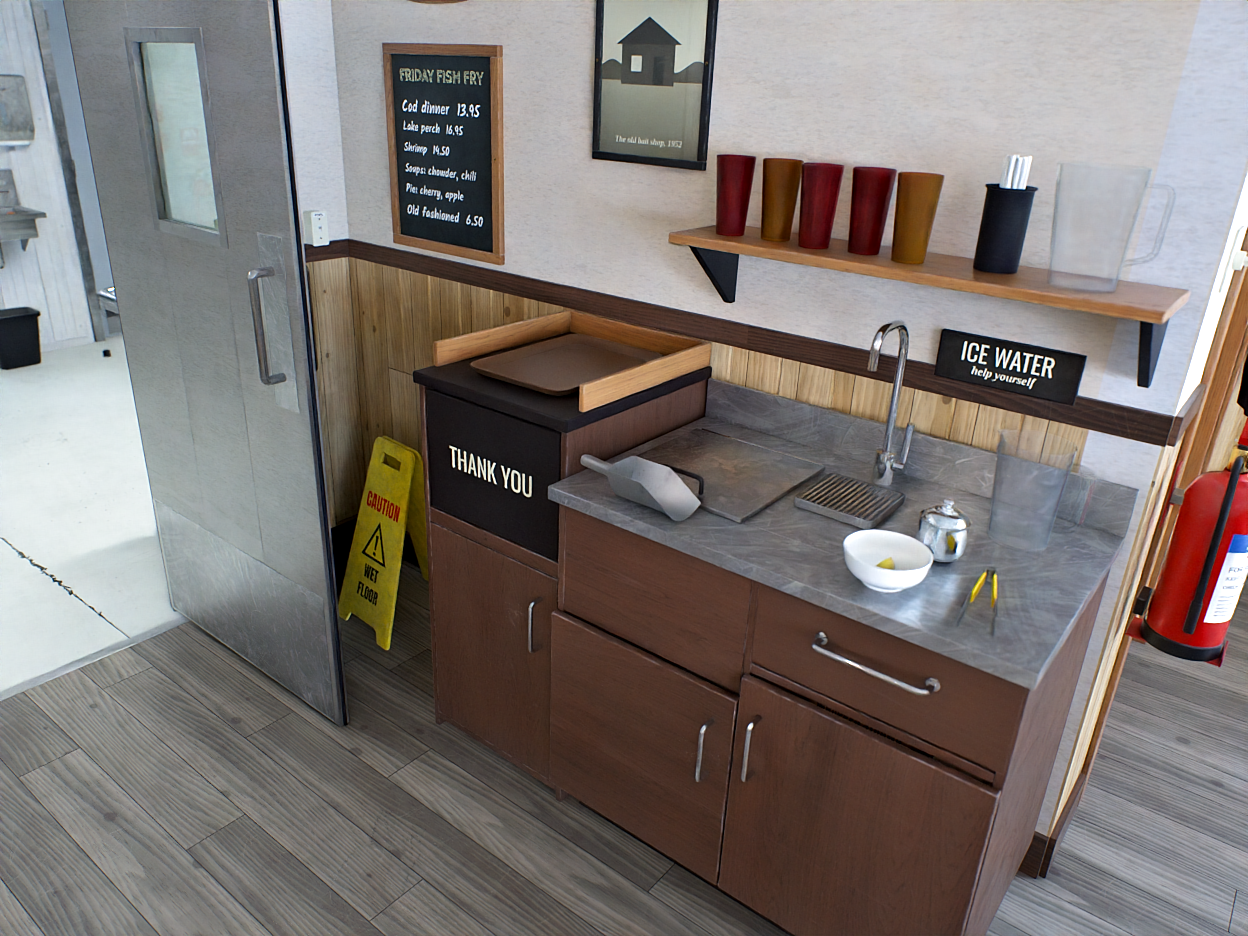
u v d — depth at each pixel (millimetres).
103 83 2295
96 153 2426
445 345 2178
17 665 2718
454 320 2858
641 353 2316
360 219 3002
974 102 1749
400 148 2766
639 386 2063
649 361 2085
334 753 2427
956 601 1529
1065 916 2041
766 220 2093
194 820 2193
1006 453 1905
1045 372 1793
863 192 1934
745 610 1689
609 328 2434
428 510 2285
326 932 1925
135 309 2546
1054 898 2086
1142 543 1895
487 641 2286
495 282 2677
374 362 3181
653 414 2140
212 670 2735
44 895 1981
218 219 2132
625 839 2194
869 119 1882
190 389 2476
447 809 2260
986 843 1496
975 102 1748
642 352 2316
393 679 2731
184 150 2569
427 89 2625
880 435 2036
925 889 1590
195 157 2598
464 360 2238
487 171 2571
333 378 3177
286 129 1894
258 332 2063
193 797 2262
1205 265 1595
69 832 2144
